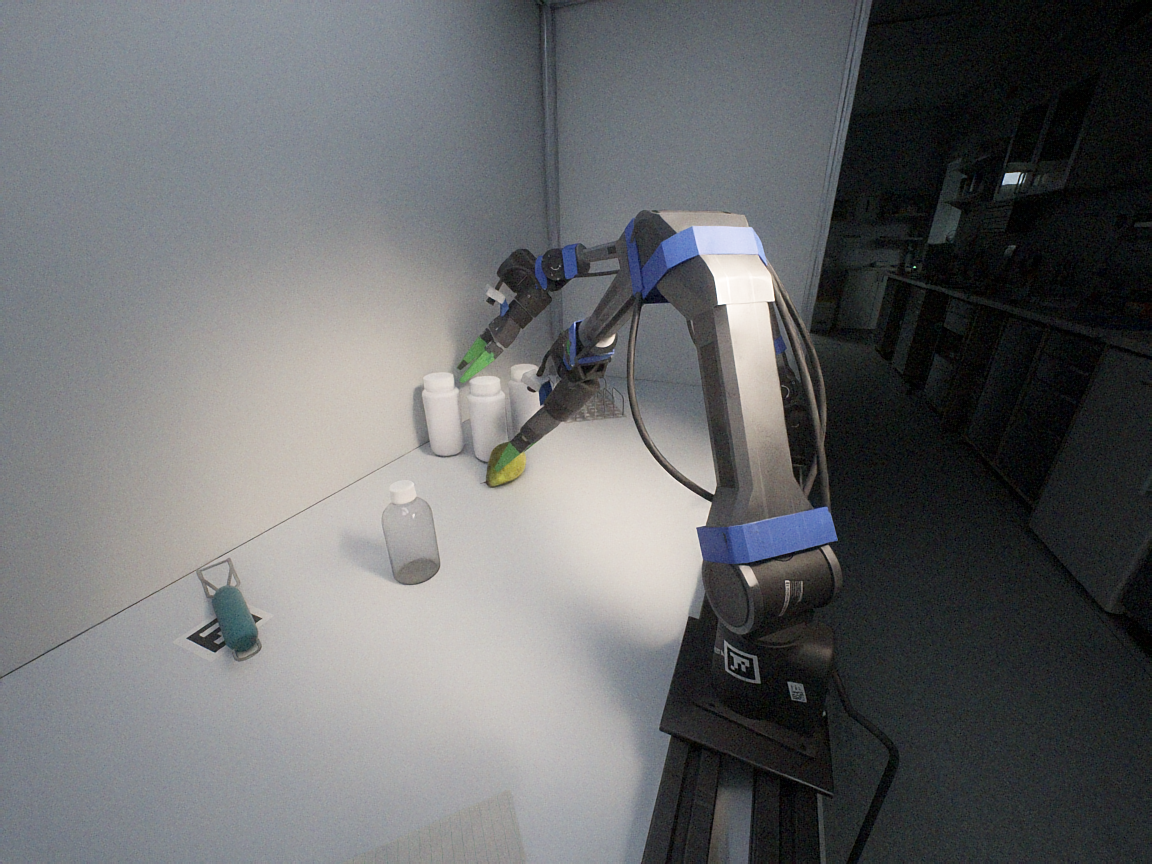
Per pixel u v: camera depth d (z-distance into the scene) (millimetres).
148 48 492
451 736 401
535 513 733
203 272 569
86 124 458
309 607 546
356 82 723
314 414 739
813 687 330
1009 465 2282
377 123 769
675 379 1407
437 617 529
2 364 431
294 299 681
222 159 570
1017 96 3955
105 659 479
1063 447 1855
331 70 683
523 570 605
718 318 322
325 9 661
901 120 5622
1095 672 1359
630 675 456
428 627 516
